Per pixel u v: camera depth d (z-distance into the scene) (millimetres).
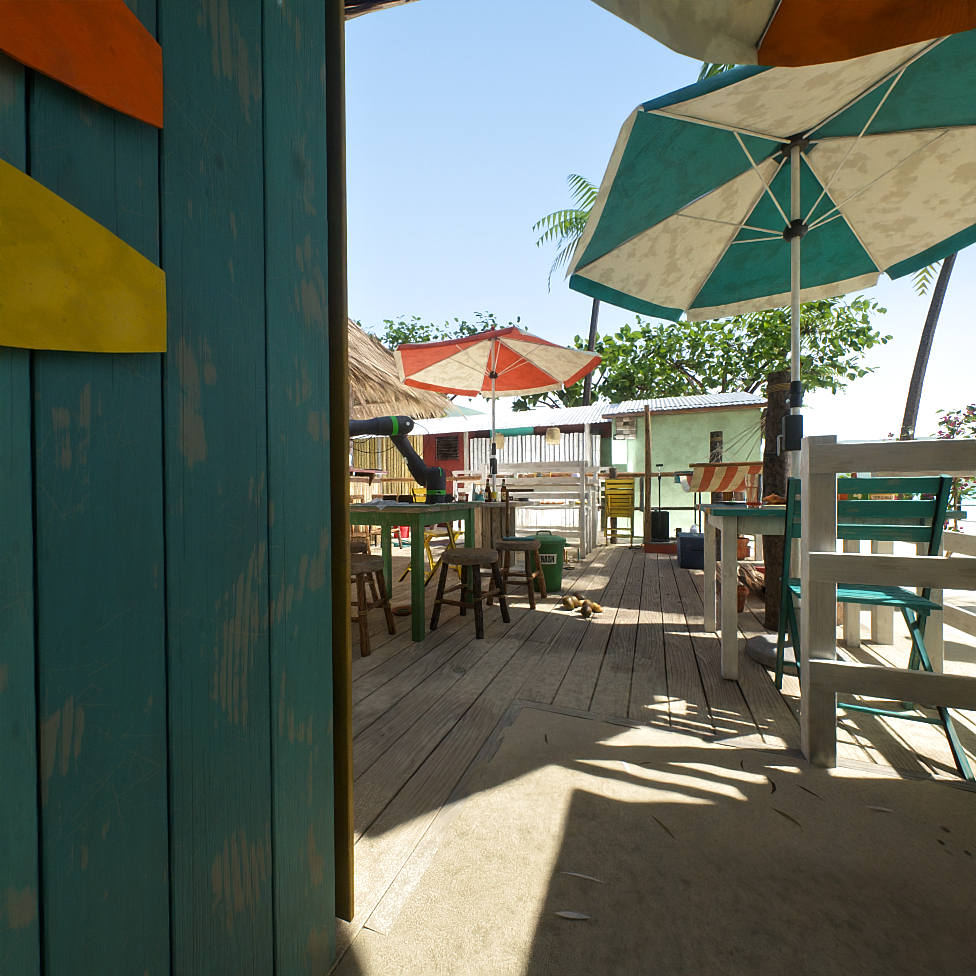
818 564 1212
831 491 1220
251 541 572
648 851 947
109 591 423
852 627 2157
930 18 843
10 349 358
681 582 3701
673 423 7003
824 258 2494
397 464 10103
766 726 1441
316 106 688
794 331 1971
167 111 475
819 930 773
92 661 410
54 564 384
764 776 1191
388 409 6859
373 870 904
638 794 1129
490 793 1133
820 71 1390
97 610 413
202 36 513
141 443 450
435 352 4239
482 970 716
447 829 1012
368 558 2289
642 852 944
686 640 2271
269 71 603
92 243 391
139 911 446
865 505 1419
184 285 492
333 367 762
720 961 725
